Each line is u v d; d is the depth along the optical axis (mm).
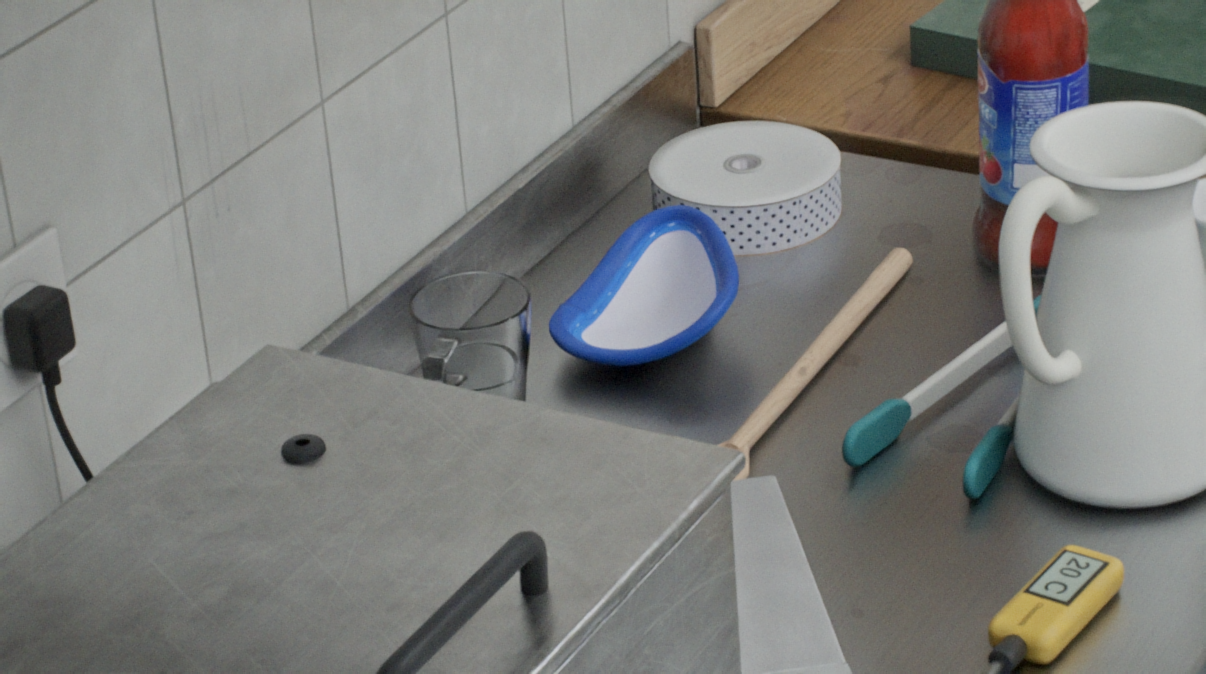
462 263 2140
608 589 1465
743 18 2457
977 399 2023
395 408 1629
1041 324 1889
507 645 1430
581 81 2265
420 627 1378
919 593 1831
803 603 1768
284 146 1942
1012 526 1887
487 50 2139
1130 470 1872
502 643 1432
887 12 2589
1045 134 1856
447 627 1382
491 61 2147
